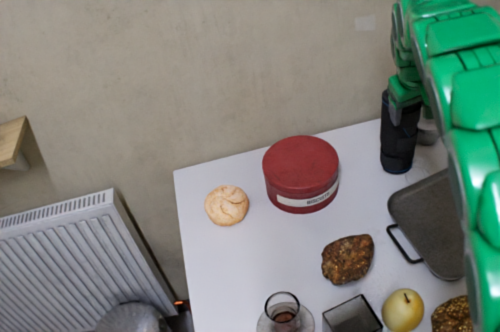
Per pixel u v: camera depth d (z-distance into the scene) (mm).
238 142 1116
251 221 954
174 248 1348
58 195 1108
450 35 341
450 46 331
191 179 1082
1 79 849
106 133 1013
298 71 1008
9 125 906
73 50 853
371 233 875
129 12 827
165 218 1249
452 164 291
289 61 985
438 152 1009
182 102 1002
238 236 929
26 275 1157
